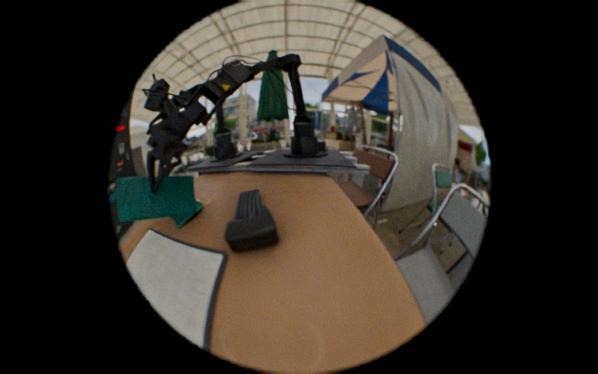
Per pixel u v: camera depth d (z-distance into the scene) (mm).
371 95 2582
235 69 126
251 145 6691
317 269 103
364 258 107
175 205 126
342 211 197
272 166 417
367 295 64
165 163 87
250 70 150
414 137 738
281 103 1154
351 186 859
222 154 531
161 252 68
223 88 121
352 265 101
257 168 424
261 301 67
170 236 106
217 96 122
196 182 345
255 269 101
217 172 448
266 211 155
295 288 83
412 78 433
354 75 1674
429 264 172
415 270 190
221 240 132
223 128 504
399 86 548
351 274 91
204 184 324
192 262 83
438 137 741
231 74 124
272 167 419
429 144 777
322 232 155
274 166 416
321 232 155
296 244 137
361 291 70
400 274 70
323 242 138
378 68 1277
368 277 83
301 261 114
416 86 470
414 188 1062
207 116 132
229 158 527
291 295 76
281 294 76
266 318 50
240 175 391
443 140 753
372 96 2616
